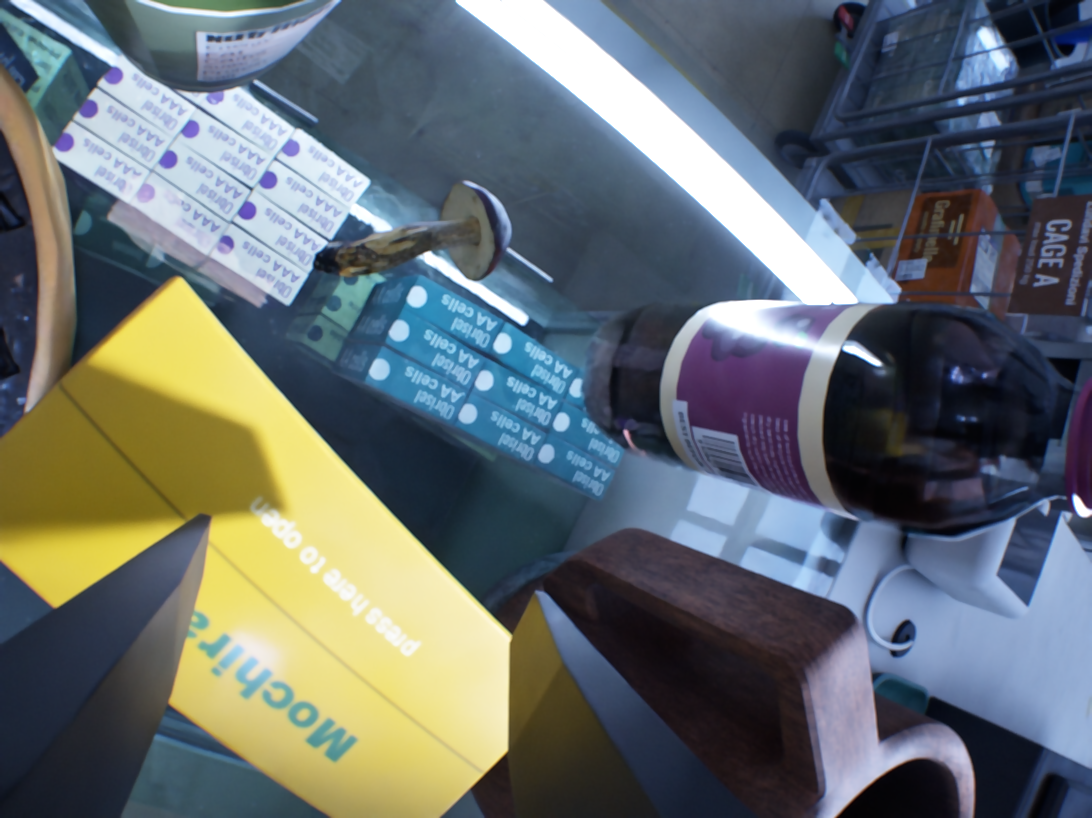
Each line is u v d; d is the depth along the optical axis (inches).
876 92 53.03
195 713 3.56
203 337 3.40
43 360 7.22
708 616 6.00
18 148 6.74
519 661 3.44
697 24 54.25
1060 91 34.46
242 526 3.61
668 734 2.65
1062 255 30.10
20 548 3.02
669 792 2.29
